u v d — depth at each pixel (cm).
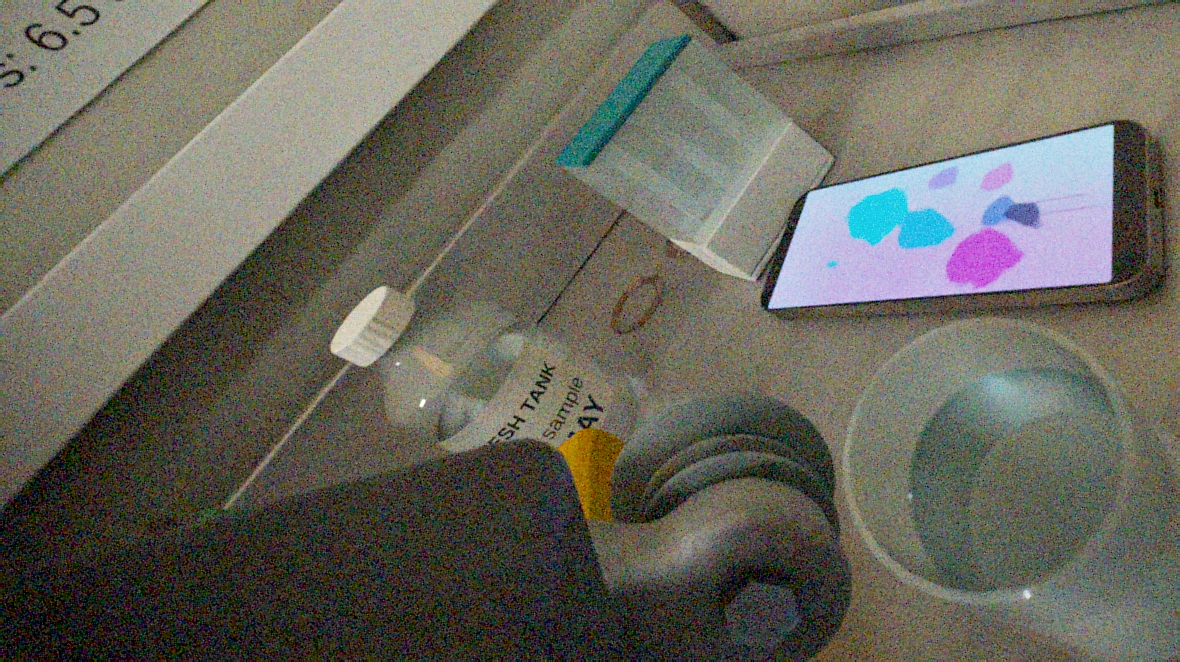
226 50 39.0
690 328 34.3
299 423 38.9
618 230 47.5
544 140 46.1
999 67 32.4
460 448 28.9
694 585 8.2
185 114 38.0
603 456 23.3
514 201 45.0
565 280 46.6
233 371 38.7
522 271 45.2
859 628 19.4
